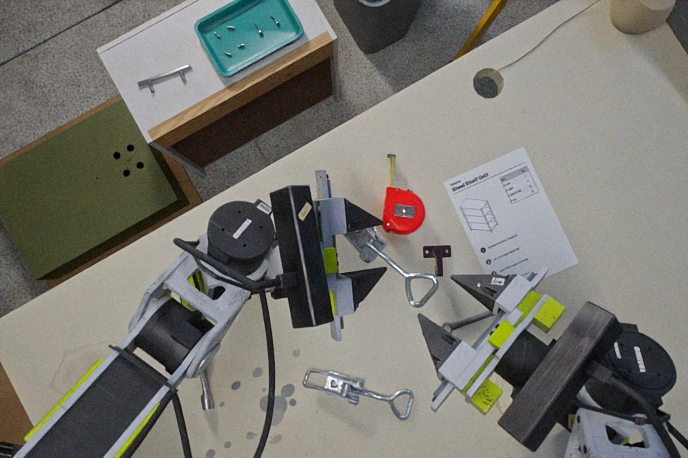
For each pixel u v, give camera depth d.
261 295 0.521
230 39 1.184
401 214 0.804
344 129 0.852
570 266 0.837
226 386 0.818
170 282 0.482
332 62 1.346
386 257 0.639
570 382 0.397
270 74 1.182
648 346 0.447
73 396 0.449
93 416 0.448
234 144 1.573
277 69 1.183
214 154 1.559
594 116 0.857
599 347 0.402
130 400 0.462
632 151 0.853
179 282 0.484
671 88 0.862
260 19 1.188
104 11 1.666
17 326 0.823
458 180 0.846
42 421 0.434
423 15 1.673
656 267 0.838
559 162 0.850
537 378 0.408
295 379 0.819
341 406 0.816
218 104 1.178
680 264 0.838
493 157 0.850
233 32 1.185
